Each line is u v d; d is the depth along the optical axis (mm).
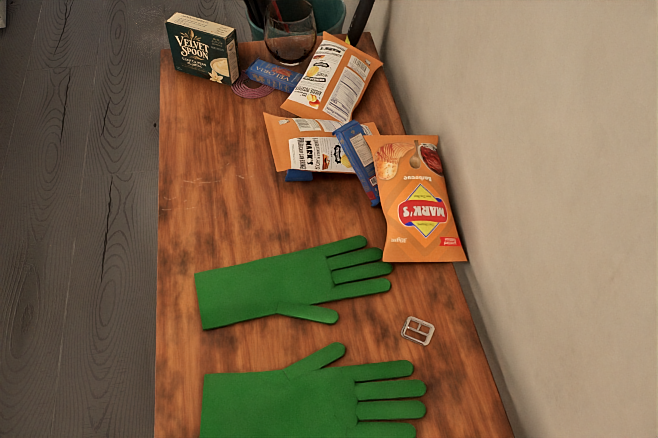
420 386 656
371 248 773
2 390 1134
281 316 717
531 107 561
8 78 1711
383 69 1020
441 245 765
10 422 1096
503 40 604
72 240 1356
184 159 878
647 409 439
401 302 731
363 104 960
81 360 1174
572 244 517
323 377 660
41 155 1522
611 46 430
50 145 1545
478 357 687
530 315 617
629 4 406
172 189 841
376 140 810
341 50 957
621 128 430
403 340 699
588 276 498
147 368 1165
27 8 1933
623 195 437
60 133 1573
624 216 439
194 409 644
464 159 755
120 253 1335
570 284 529
